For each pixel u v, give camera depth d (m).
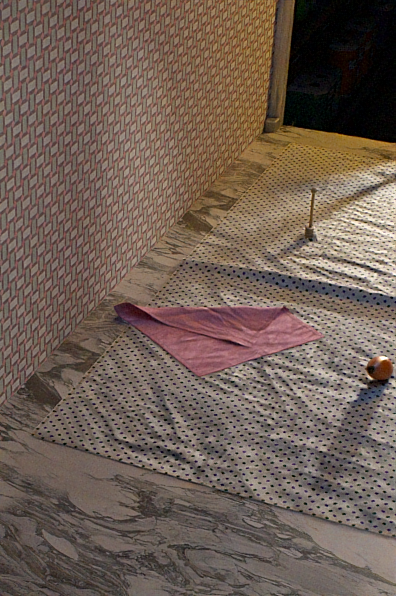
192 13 2.478
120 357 2.244
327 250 2.588
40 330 2.182
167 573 1.775
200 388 2.164
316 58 5.719
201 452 2.011
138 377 2.191
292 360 2.242
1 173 1.907
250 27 2.831
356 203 2.782
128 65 2.250
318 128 5.105
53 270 2.170
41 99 1.969
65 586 1.750
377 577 1.772
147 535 1.842
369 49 5.669
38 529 1.851
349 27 5.601
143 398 2.137
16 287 2.052
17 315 2.082
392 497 1.921
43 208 2.072
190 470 1.972
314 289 2.447
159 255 2.571
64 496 1.916
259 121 3.073
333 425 2.077
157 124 2.451
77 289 2.287
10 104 1.879
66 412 2.100
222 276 2.497
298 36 4.742
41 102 1.971
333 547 1.825
